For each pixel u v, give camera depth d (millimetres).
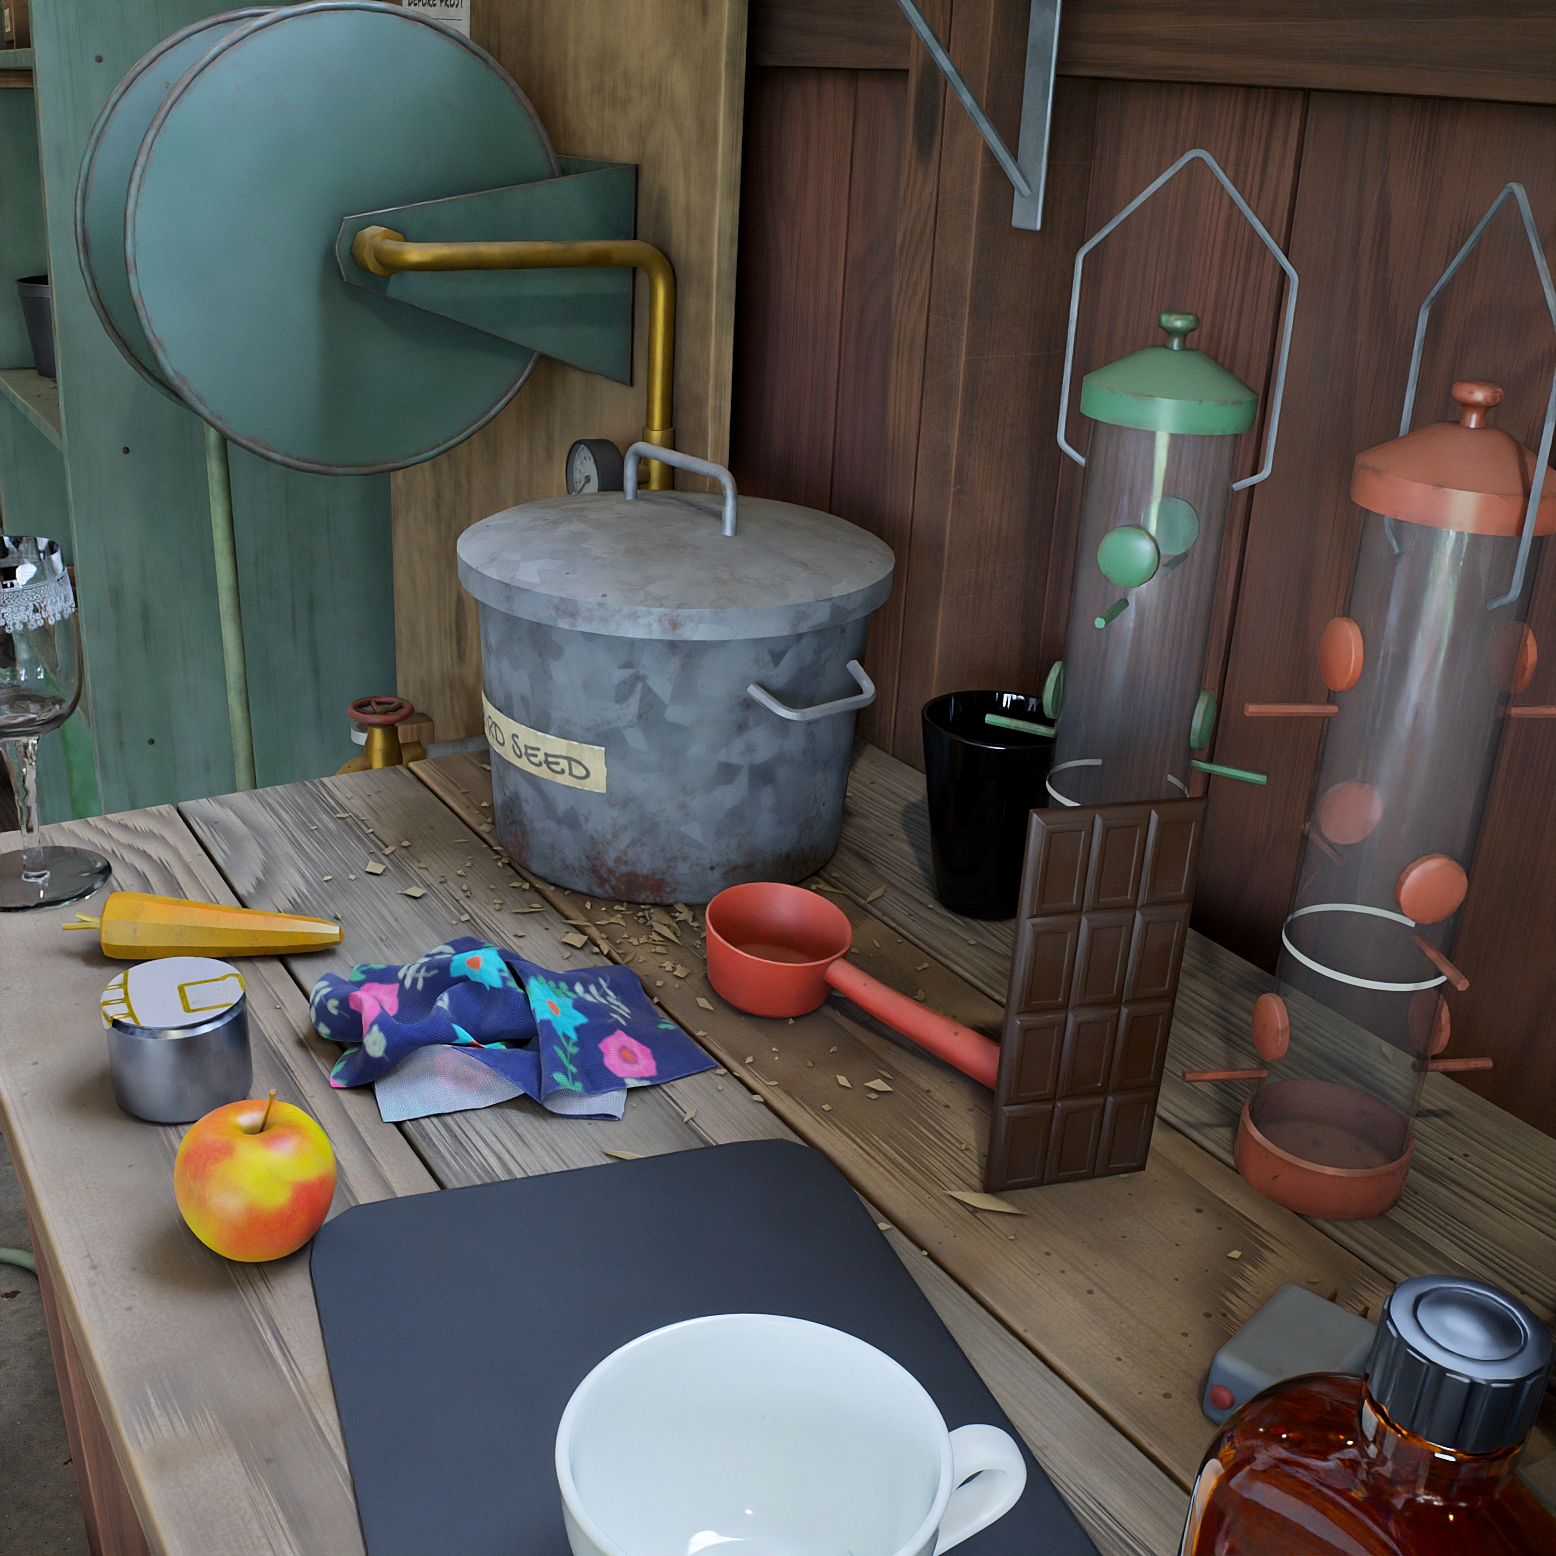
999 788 868
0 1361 1675
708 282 1198
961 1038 755
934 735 879
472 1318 597
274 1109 625
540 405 1470
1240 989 856
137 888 899
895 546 1097
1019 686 1130
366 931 869
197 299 1138
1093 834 620
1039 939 632
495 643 896
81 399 1640
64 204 1566
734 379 1402
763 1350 505
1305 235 883
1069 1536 515
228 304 1151
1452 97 746
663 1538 495
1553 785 816
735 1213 662
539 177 1239
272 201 1141
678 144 1201
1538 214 765
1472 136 787
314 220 1162
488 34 1439
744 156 1332
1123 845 624
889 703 1133
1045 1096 663
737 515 930
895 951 877
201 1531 501
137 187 1089
